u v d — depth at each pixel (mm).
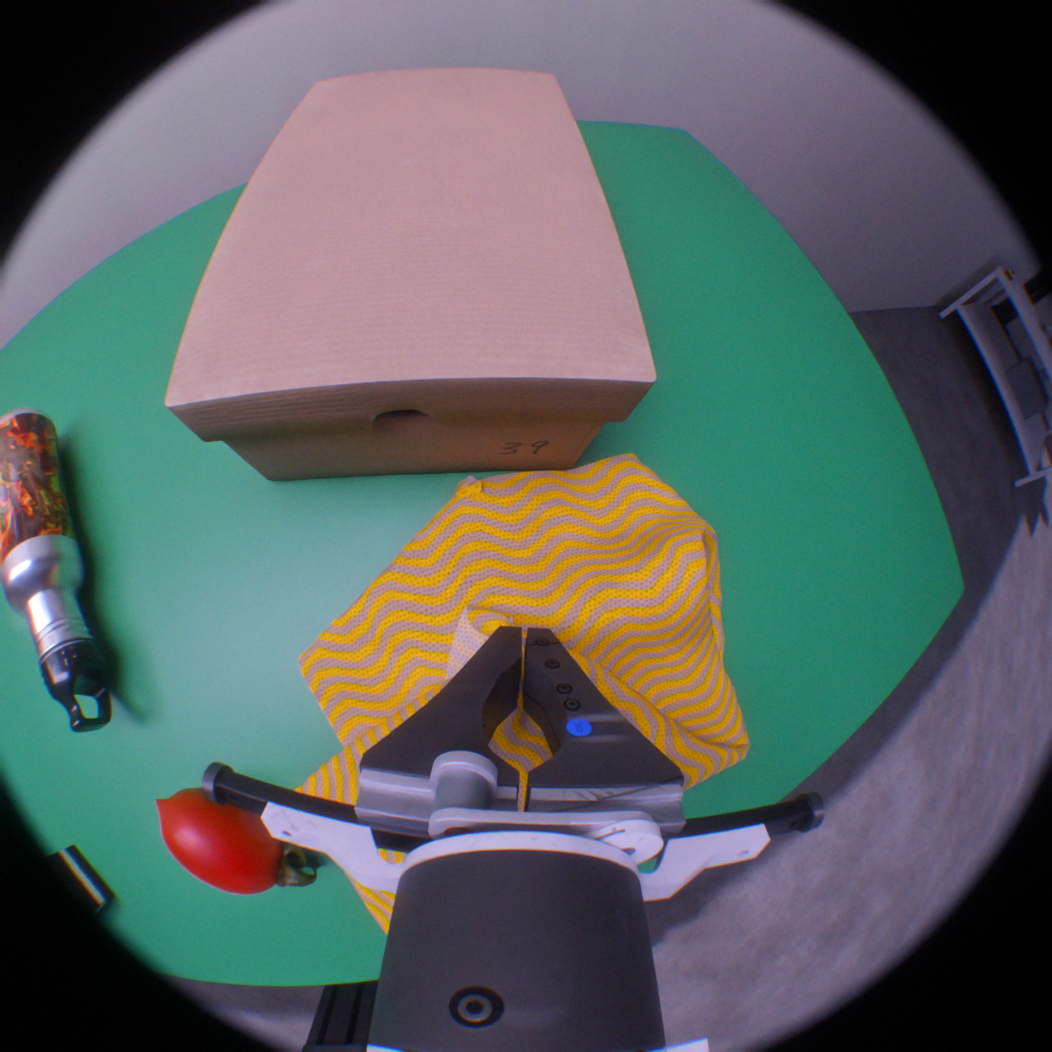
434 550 218
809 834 956
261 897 167
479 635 199
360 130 172
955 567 300
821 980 776
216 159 268
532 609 208
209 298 135
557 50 290
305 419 154
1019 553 1475
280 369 133
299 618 215
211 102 197
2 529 124
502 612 209
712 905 873
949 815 1028
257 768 191
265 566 218
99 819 151
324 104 178
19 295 204
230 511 221
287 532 224
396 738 111
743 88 362
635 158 352
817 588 264
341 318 141
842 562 273
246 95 214
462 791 86
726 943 836
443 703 128
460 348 144
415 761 104
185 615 203
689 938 837
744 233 345
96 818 150
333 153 164
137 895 139
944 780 1063
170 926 138
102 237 250
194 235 261
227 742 191
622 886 65
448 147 174
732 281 320
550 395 158
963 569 1302
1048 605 1512
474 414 169
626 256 306
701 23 243
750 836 87
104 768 165
